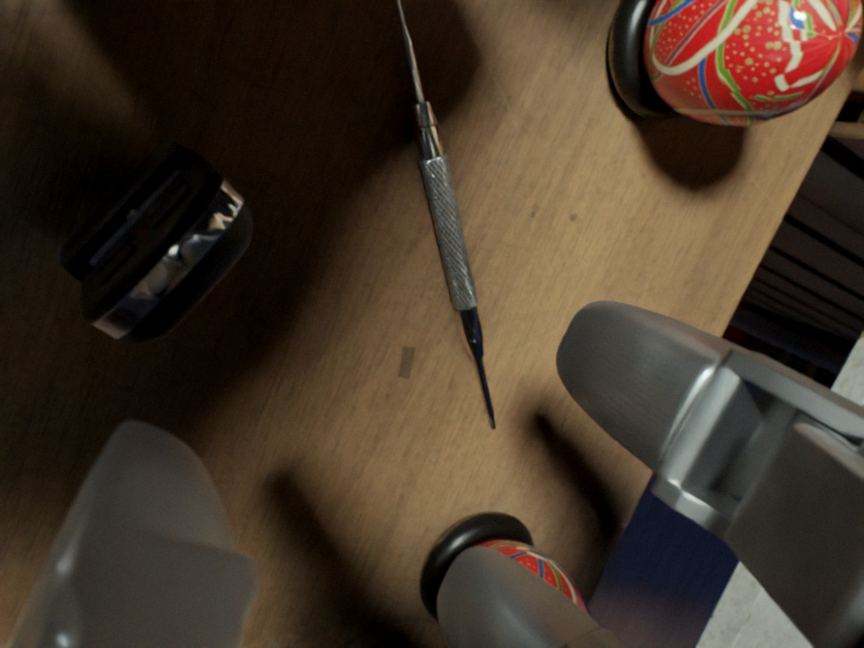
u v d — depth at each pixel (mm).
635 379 120
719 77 183
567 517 275
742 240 267
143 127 174
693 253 259
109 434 193
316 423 218
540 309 239
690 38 185
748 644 389
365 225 204
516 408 248
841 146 298
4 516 189
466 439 243
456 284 215
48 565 64
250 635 232
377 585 247
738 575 391
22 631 59
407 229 210
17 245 171
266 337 202
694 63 186
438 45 197
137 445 79
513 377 243
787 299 1004
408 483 239
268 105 183
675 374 115
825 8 169
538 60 210
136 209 147
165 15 169
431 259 216
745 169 257
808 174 358
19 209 169
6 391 180
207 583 61
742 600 386
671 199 247
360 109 193
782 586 91
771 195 266
